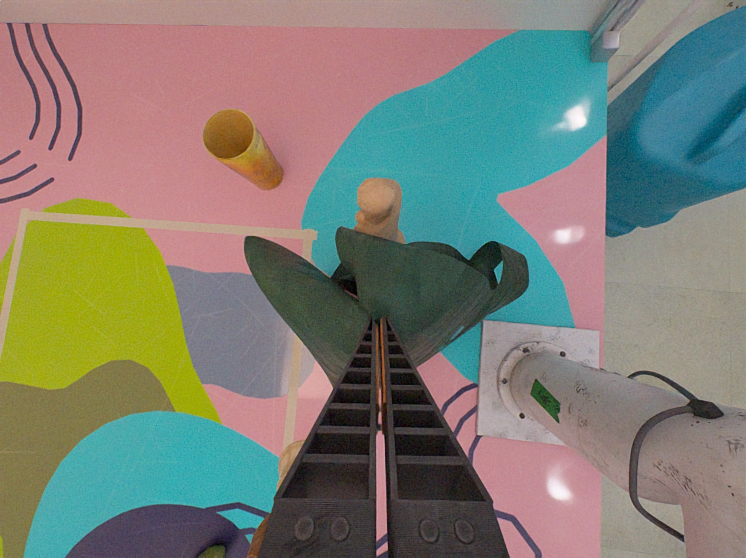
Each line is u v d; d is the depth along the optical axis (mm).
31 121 511
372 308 147
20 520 443
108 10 493
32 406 460
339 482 79
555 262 425
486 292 259
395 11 452
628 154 867
